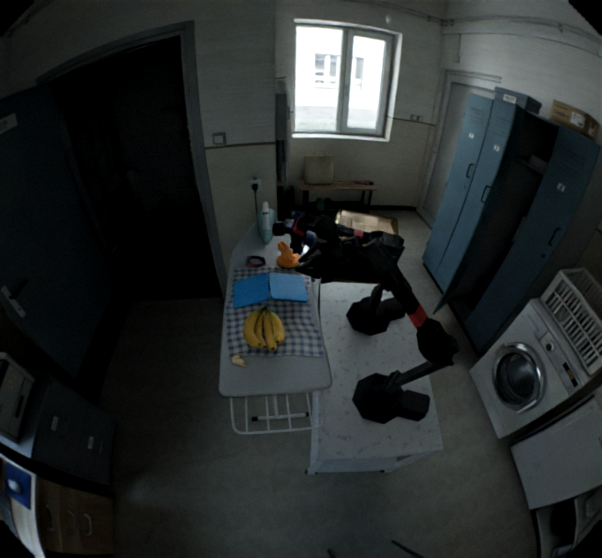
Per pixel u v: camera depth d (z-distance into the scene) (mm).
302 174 3115
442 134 2678
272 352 904
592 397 711
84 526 596
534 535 640
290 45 2035
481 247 1781
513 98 1182
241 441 1389
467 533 851
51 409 803
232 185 1562
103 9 617
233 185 1563
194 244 2864
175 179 2905
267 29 950
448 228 2099
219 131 1315
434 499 1073
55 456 707
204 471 1222
